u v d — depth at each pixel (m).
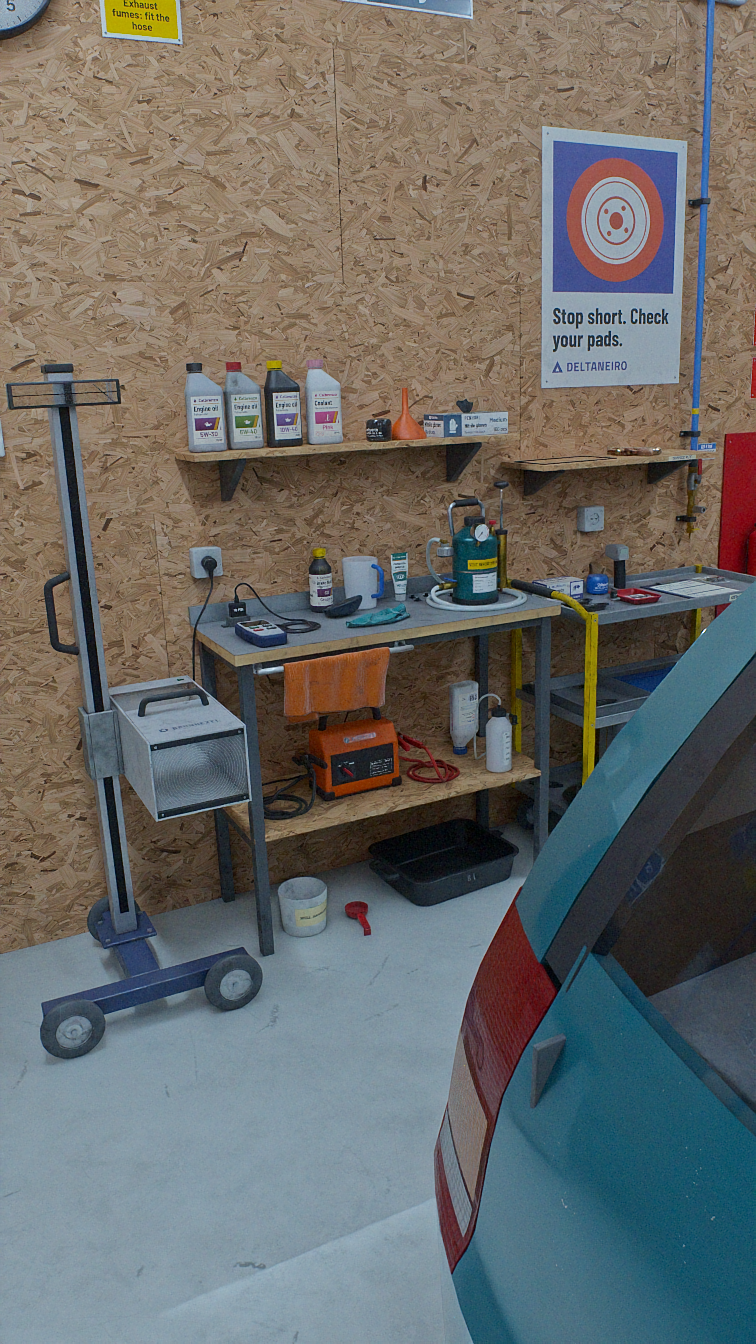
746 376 3.681
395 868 3.160
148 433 2.761
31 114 2.440
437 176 2.955
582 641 3.630
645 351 3.444
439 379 3.120
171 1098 2.302
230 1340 1.695
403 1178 2.042
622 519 3.578
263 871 2.801
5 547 2.664
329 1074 2.367
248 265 2.771
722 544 3.810
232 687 3.057
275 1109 2.256
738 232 3.506
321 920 2.975
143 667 2.916
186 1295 1.785
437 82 2.885
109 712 2.580
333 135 2.788
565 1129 0.897
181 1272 1.834
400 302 3.000
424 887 3.078
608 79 3.131
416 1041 2.475
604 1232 0.829
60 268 2.558
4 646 2.724
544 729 3.133
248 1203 1.992
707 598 3.239
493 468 3.286
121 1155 2.130
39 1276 1.832
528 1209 0.942
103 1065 2.424
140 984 2.539
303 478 2.998
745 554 3.878
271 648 2.633
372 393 3.031
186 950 2.918
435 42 2.853
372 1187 2.022
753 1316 0.692
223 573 2.957
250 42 2.628
